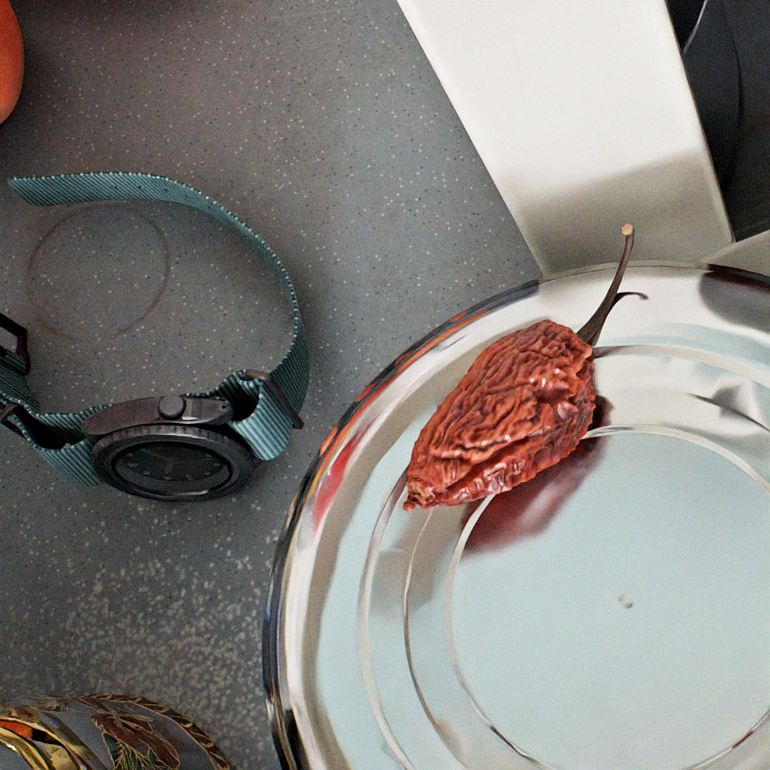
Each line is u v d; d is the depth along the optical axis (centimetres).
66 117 61.6
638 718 39.6
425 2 35.9
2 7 58.4
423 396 42.6
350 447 42.6
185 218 59.7
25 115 61.8
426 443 39.6
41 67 62.3
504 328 42.9
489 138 41.0
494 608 40.8
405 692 40.5
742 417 41.4
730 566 40.4
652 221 47.0
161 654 55.1
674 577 40.5
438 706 40.3
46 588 56.3
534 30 38.0
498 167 42.2
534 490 41.6
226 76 61.2
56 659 55.5
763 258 51.1
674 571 40.5
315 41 61.1
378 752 40.1
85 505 57.0
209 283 58.8
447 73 38.3
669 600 40.3
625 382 42.1
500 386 39.8
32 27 62.9
